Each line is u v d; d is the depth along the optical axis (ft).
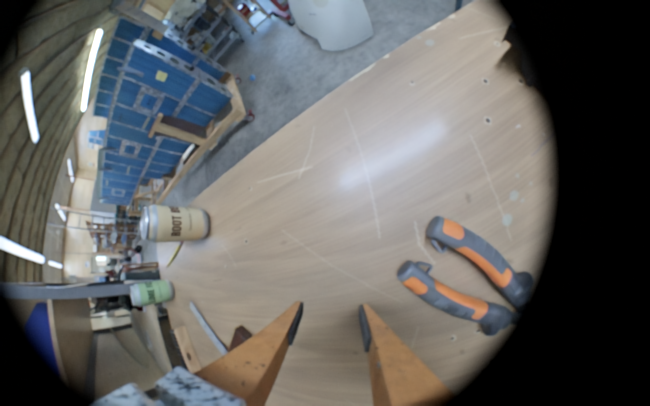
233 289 0.782
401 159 0.432
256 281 0.699
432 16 2.029
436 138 0.364
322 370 0.401
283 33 5.429
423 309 0.289
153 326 1.351
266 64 5.652
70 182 19.347
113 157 4.804
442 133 0.351
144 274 4.473
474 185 0.273
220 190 0.988
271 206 0.726
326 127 0.623
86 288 0.978
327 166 0.596
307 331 0.495
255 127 5.313
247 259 0.758
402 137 0.437
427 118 0.385
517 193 0.173
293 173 0.685
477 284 0.207
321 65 4.070
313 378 0.405
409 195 0.402
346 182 0.540
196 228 0.897
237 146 5.730
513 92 0.172
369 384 0.280
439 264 0.301
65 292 0.780
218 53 7.574
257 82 5.754
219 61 8.710
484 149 0.257
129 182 6.427
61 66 3.988
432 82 0.371
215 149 6.653
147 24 2.932
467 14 0.232
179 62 3.375
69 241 16.495
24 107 2.288
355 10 2.569
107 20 6.164
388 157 0.461
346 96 0.584
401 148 0.436
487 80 0.235
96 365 0.933
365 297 0.413
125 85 3.015
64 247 15.360
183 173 6.819
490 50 0.205
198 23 6.308
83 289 0.948
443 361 0.177
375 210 0.462
